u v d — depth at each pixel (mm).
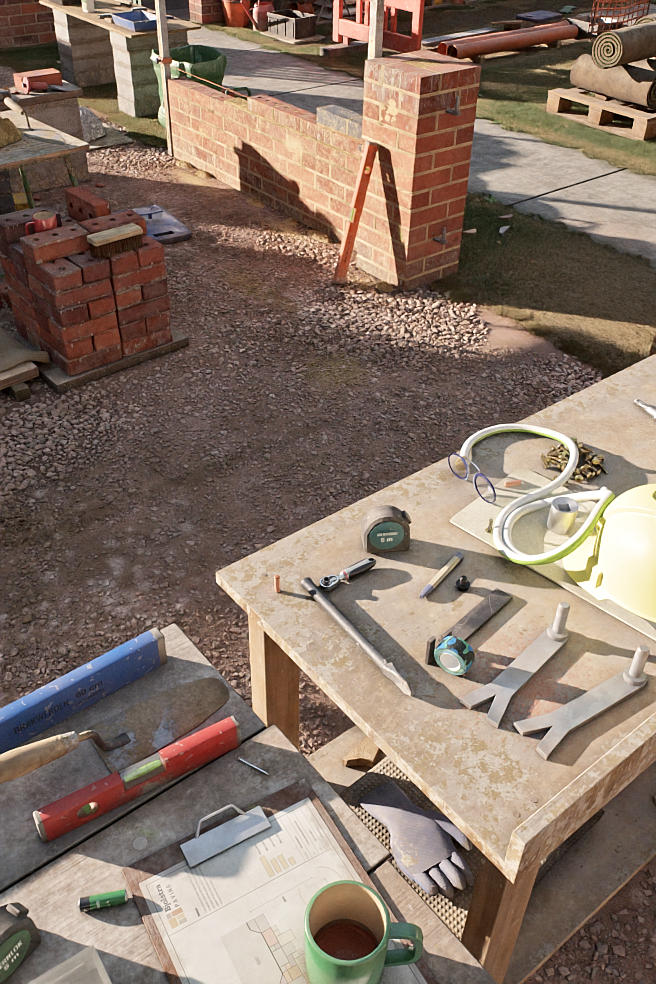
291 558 1360
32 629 2301
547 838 974
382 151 3675
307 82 6625
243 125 4575
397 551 1378
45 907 943
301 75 6782
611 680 1176
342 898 887
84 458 2899
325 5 8412
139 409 3122
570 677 1188
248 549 2562
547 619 1271
